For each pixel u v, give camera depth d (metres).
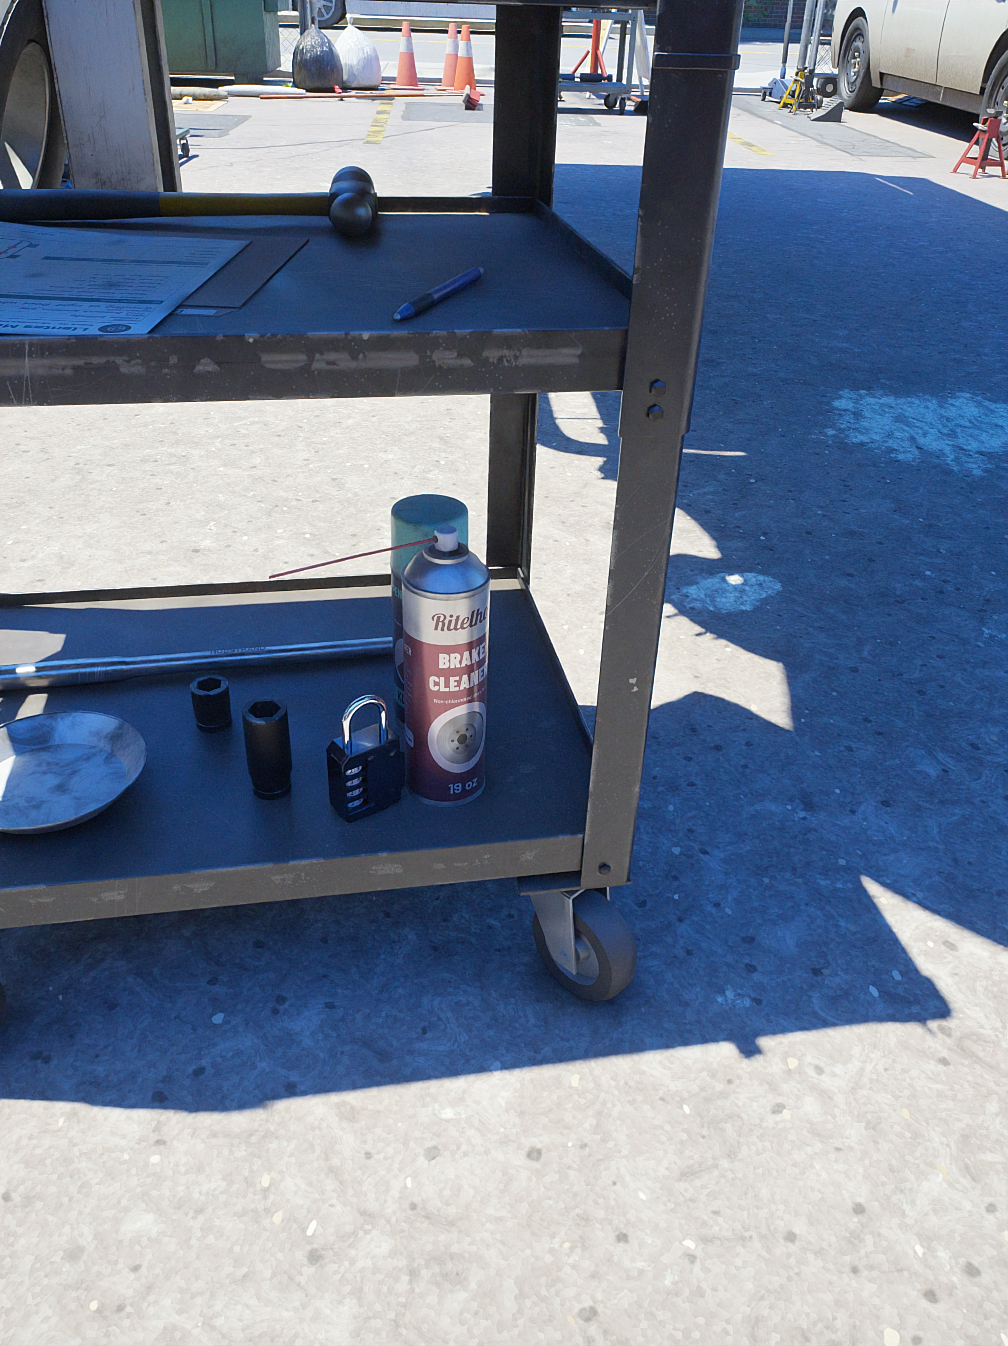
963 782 1.205
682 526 1.758
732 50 0.558
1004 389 2.435
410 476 1.899
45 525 1.686
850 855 1.097
